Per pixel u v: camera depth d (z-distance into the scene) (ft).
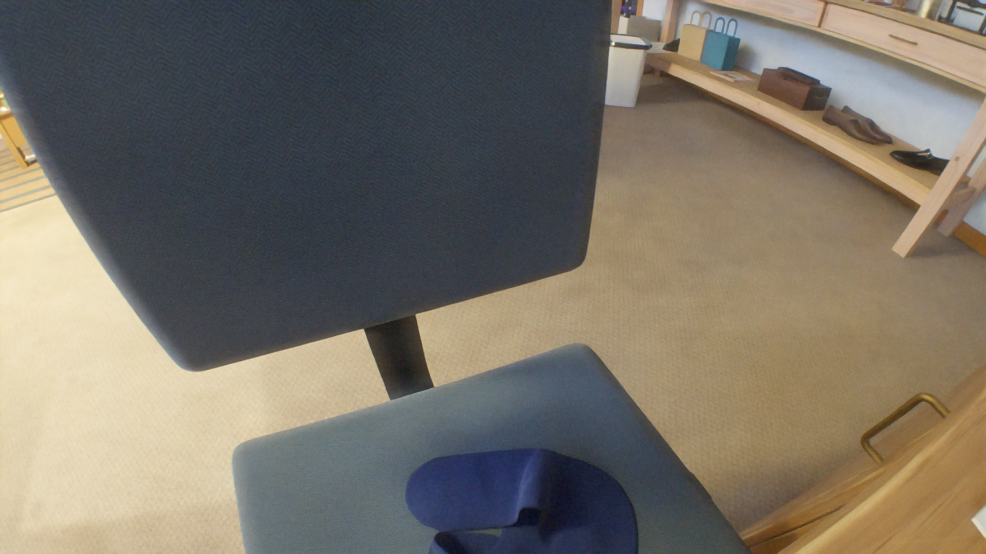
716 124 7.448
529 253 1.325
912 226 4.192
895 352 3.298
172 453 2.667
